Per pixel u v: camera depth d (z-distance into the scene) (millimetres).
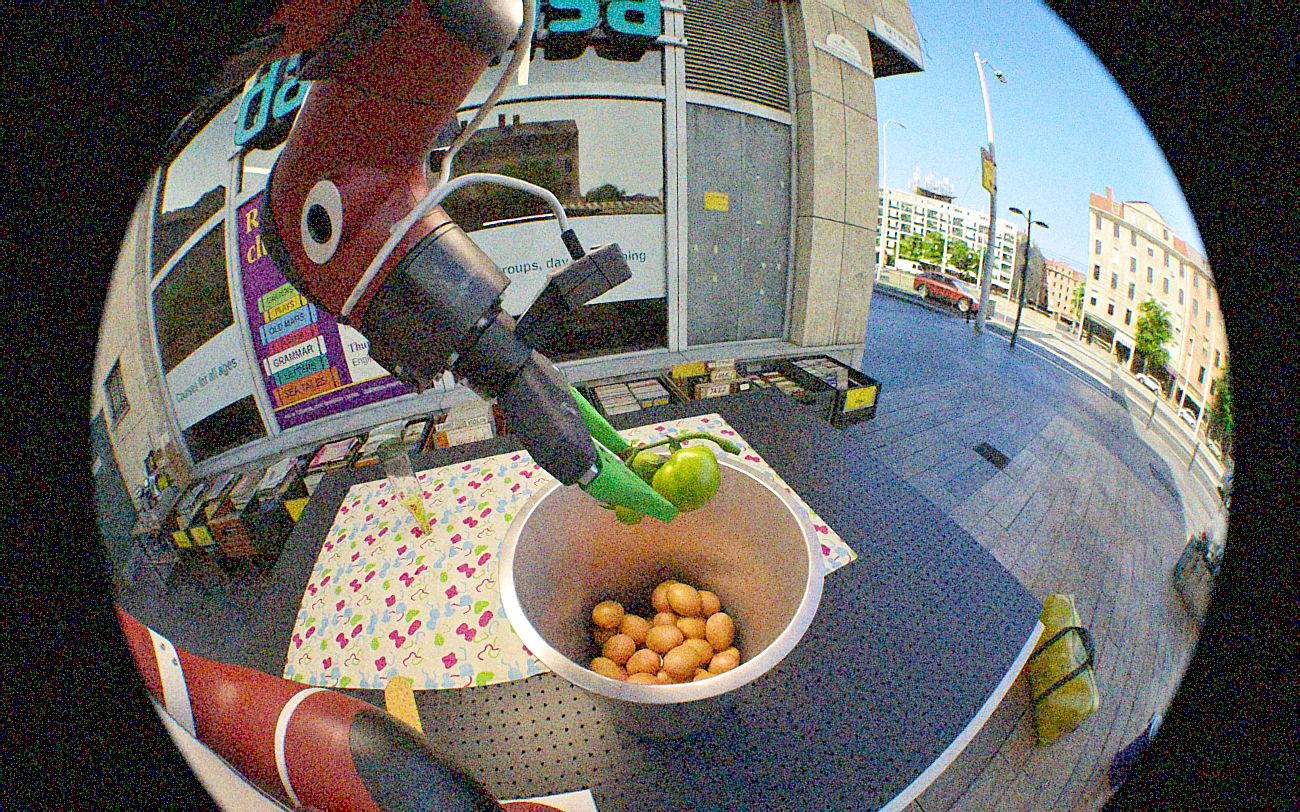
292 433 1820
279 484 1212
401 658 470
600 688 209
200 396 1177
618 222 2202
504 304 2207
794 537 352
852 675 468
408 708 388
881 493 874
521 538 339
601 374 2428
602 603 497
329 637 454
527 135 4058
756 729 415
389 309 132
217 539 850
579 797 314
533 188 155
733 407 1323
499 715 421
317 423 1925
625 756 385
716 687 209
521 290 2205
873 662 481
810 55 1594
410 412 2034
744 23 1563
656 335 2830
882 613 565
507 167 4232
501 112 3683
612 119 1850
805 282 2700
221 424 1840
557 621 402
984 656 414
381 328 137
